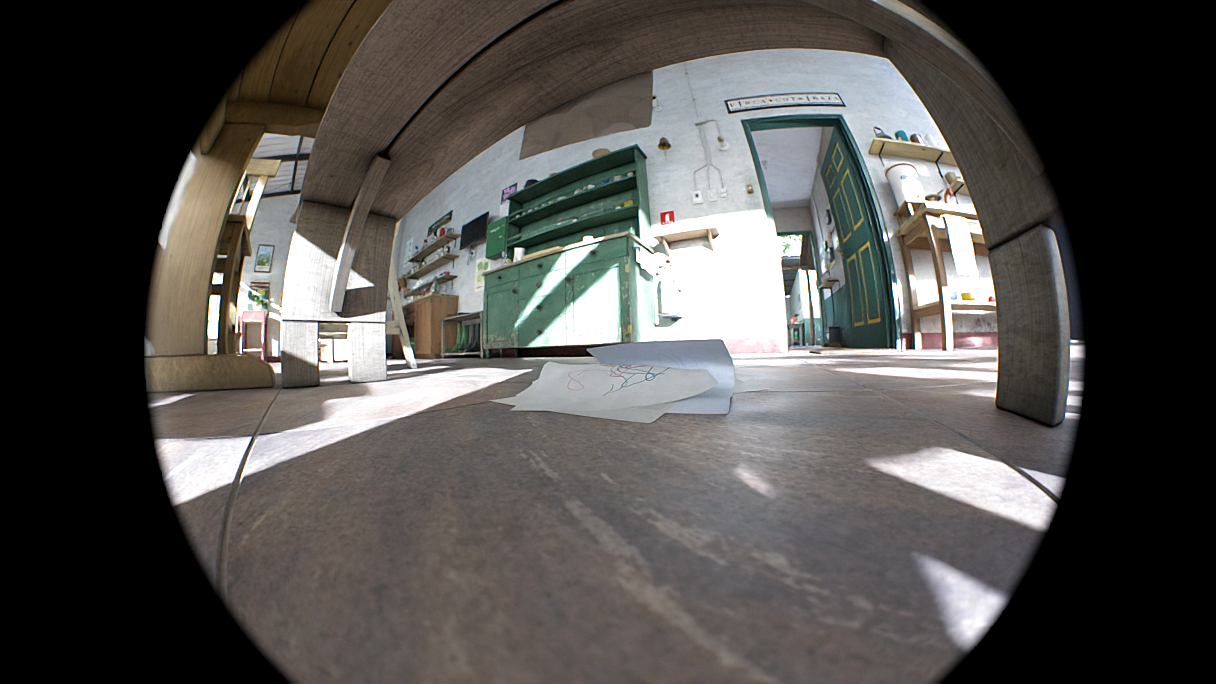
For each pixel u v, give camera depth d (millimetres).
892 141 1049
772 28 134
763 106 1708
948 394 167
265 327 2433
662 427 214
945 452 75
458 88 230
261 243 2118
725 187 1979
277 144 1210
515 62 211
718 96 1908
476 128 324
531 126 350
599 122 301
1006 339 72
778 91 1618
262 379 279
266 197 1932
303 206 311
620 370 368
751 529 76
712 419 228
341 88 130
